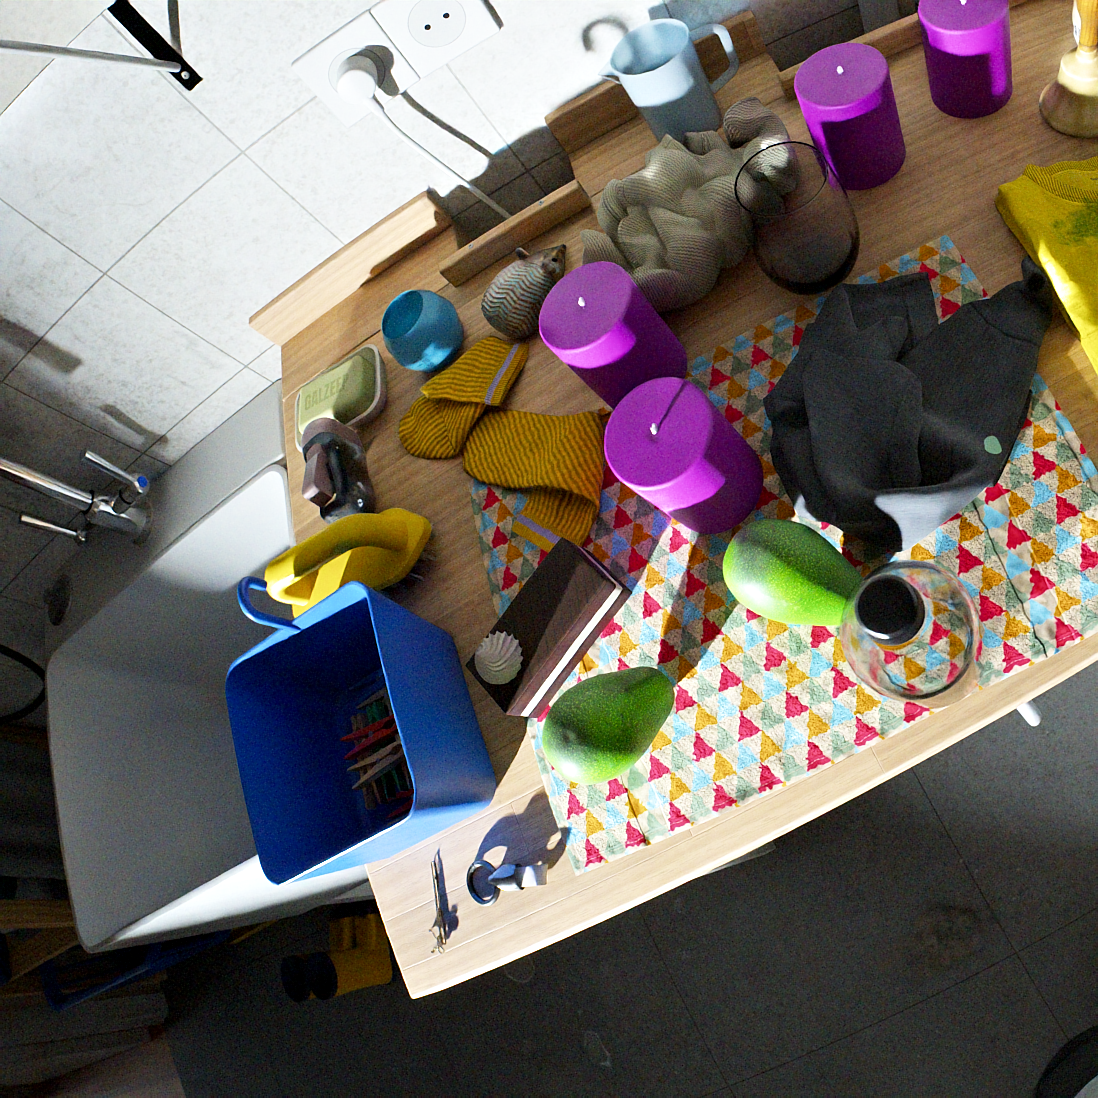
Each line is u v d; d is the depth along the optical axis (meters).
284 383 0.636
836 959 1.225
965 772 1.339
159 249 0.491
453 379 0.593
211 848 0.707
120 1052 1.037
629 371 0.535
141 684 0.711
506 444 0.584
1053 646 0.511
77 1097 0.972
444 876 0.467
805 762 0.491
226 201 0.510
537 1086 1.127
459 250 0.636
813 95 0.571
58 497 0.515
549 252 0.637
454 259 0.632
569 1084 1.131
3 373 0.433
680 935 1.245
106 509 0.572
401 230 0.651
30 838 0.629
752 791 0.485
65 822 0.511
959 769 1.341
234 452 0.658
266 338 0.643
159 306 0.528
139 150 0.418
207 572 0.679
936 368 0.575
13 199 0.353
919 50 0.722
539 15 0.577
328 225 0.602
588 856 0.470
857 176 0.642
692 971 1.220
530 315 0.610
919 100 0.696
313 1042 1.129
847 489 0.502
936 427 0.542
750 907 1.263
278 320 0.628
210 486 0.645
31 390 0.468
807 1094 1.132
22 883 0.639
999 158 0.664
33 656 0.671
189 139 0.446
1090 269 0.588
